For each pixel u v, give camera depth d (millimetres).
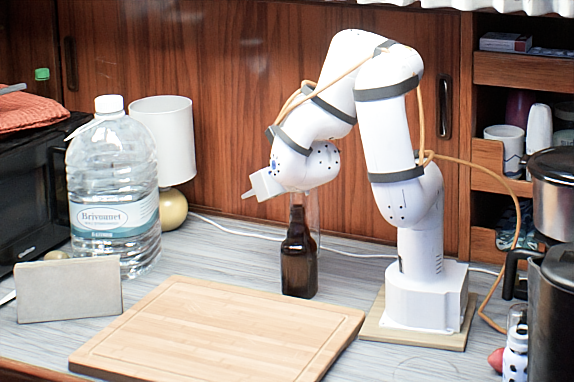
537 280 1181
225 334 1482
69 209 1705
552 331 1144
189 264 1775
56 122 1853
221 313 1548
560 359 1138
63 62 2107
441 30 1725
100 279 1564
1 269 1693
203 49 1955
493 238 1751
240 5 1883
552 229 1416
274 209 1938
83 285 1560
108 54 2053
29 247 1758
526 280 1661
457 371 1414
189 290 1628
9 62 2132
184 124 1873
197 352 1430
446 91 1749
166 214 1894
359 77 1398
